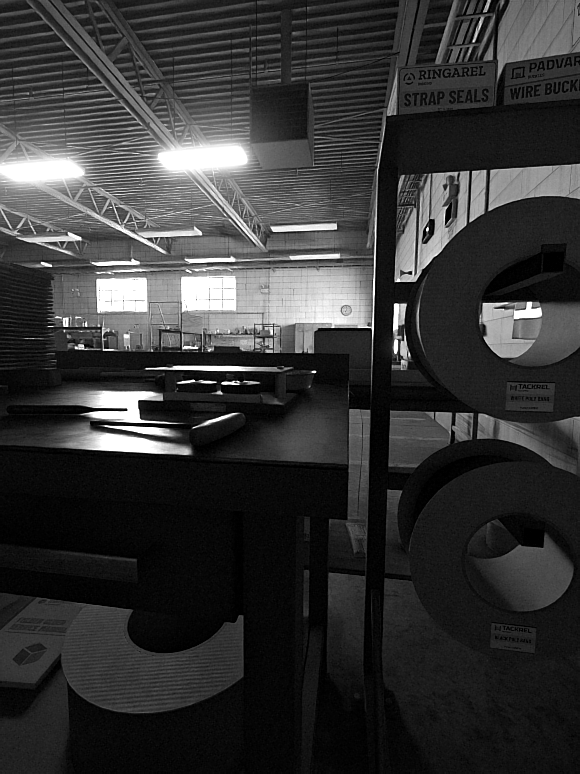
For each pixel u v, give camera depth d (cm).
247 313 1291.6
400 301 93.7
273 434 37.4
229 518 35.1
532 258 66.8
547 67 71.7
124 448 31.7
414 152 84.1
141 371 104.8
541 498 71.9
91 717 58.7
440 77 75.0
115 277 1360.5
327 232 1225.2
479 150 83.1
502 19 299.4
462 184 398.1
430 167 91.0
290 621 33.4
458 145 81.1
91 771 59.9
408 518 95.1
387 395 96.3
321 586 98.2
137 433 37.3
